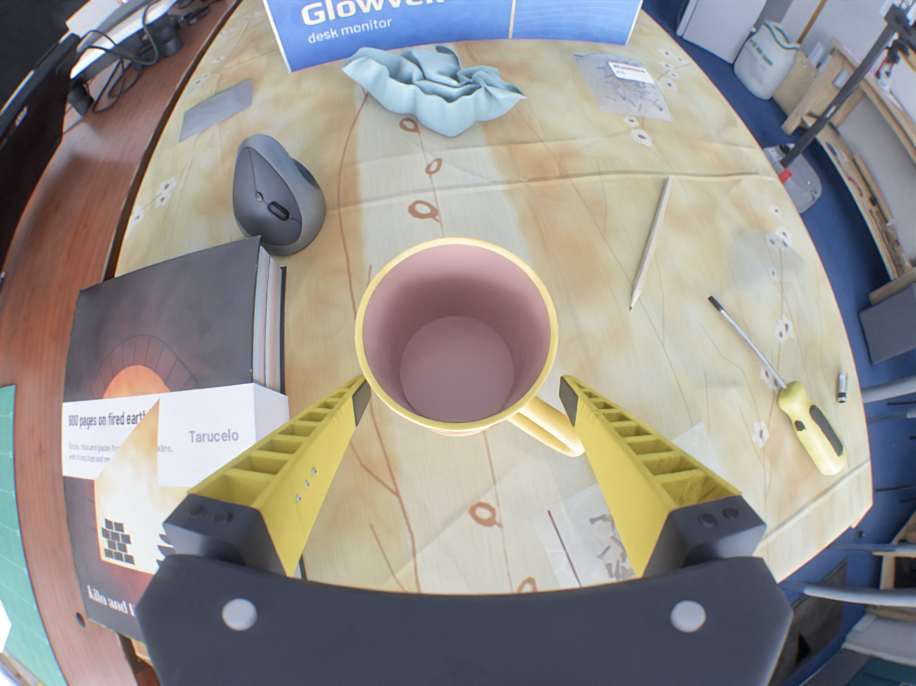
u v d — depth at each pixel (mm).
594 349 259
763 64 1331
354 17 317
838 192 1337
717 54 1647
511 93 265
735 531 57
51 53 160
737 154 333
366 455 236
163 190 310
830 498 212
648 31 421
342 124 329
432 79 276
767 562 200
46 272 275
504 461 236
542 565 213
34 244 292
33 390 228
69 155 350
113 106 380
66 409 187
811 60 1117
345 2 294
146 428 187
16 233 305
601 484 111
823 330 264
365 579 209
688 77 380
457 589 208
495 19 353
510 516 224
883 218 1062
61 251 283
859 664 397
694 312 269
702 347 260
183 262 226
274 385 237
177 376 199
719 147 335
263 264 240
